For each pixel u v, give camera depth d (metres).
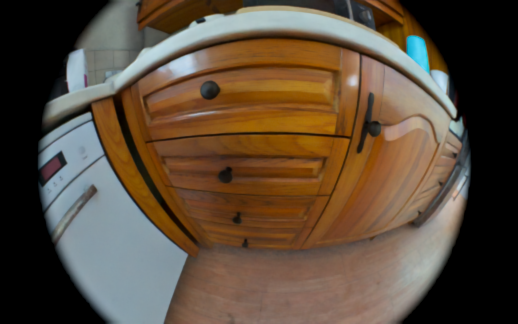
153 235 0.314
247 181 0.273
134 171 0.273
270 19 0.092
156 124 0.220
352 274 0.370
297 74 0.153
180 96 0.185
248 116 0.196
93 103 0.107
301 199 0.284
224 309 0.316
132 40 0.329
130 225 0.228
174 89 0.182
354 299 0.240
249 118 0.197
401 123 0.143
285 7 0.085
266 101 0.186
